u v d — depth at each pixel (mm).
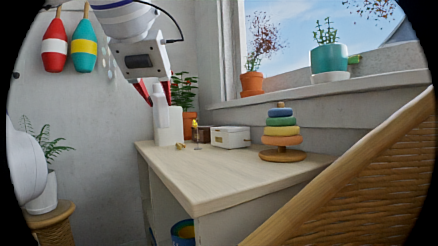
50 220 525
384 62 363
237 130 568
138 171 928
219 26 831
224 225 251
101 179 869
